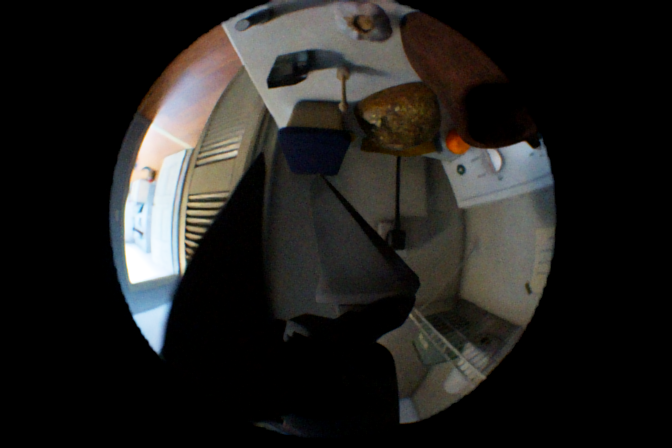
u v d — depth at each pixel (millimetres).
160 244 1180
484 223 358
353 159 512
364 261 59
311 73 156
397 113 173
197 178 392
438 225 477
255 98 413
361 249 60
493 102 53
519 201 191
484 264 333
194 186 390
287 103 223
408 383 385
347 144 225
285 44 95
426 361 245
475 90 68
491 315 217
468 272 412
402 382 390
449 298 442
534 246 117
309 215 496
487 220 342
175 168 1307
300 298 468
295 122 205
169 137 941
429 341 284
